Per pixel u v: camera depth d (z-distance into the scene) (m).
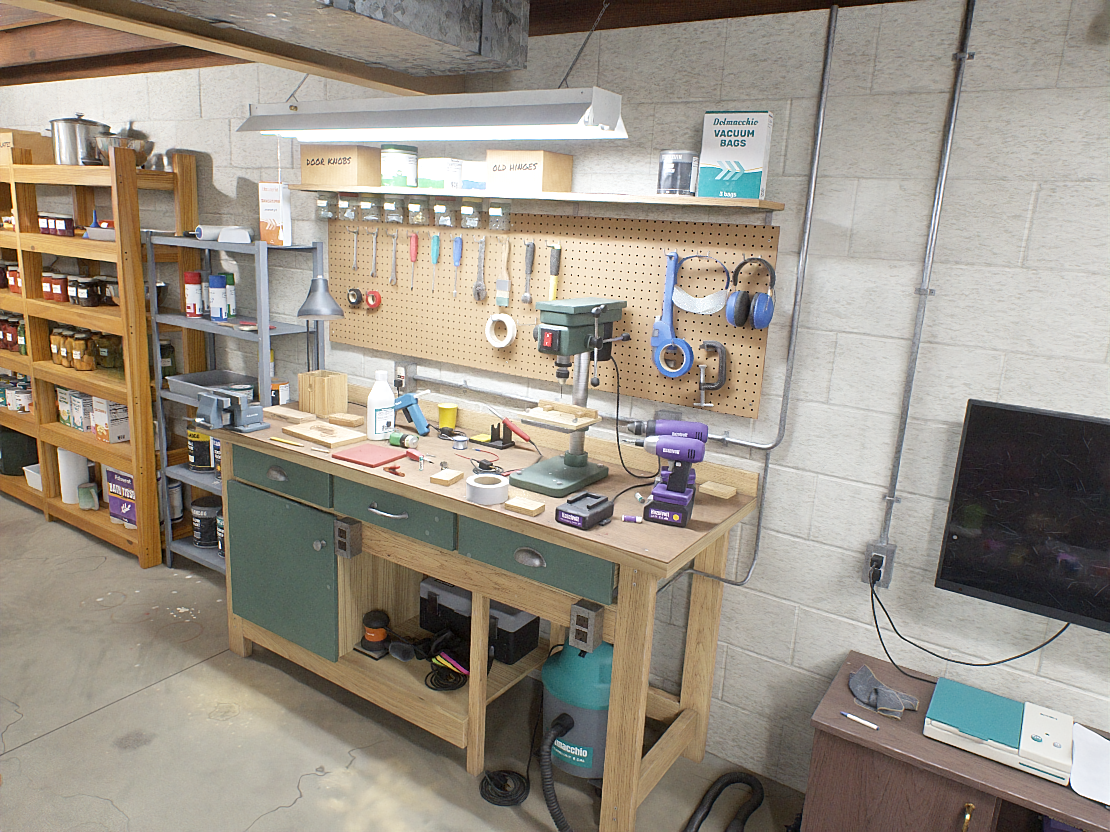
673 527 2.026
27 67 4.391
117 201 3.226
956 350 1.963
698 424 2.171
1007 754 1.751
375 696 2.555
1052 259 1.822
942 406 2.002
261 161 3.269
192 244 3.130
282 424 2.783
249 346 3.518
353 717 2.635
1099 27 1.706
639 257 2.369
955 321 1.954
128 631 3.082
